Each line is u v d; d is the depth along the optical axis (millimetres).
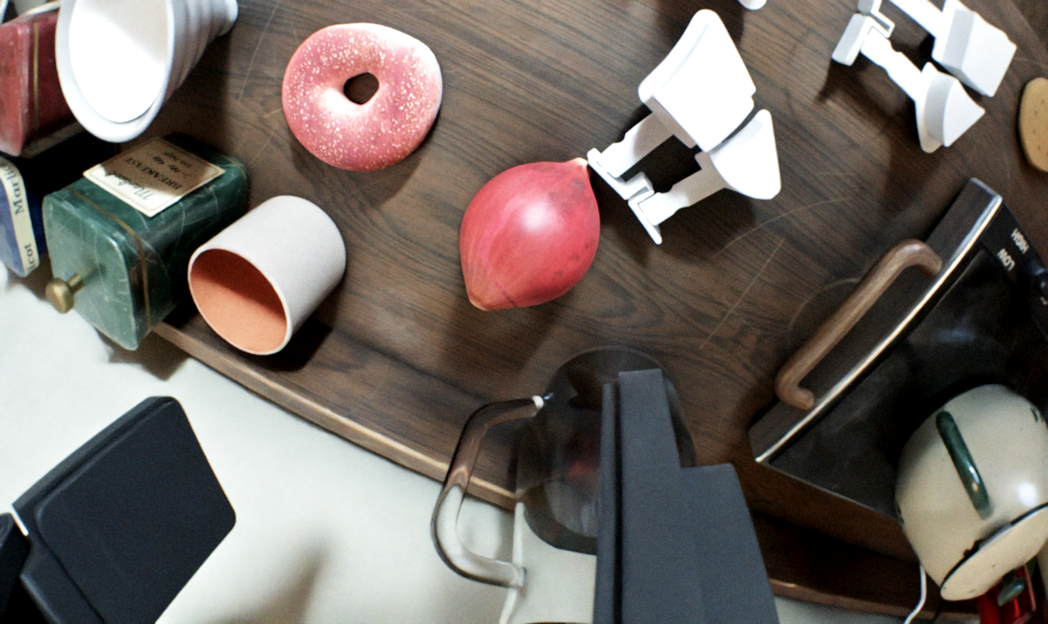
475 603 292
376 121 241
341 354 352
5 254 228
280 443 320
